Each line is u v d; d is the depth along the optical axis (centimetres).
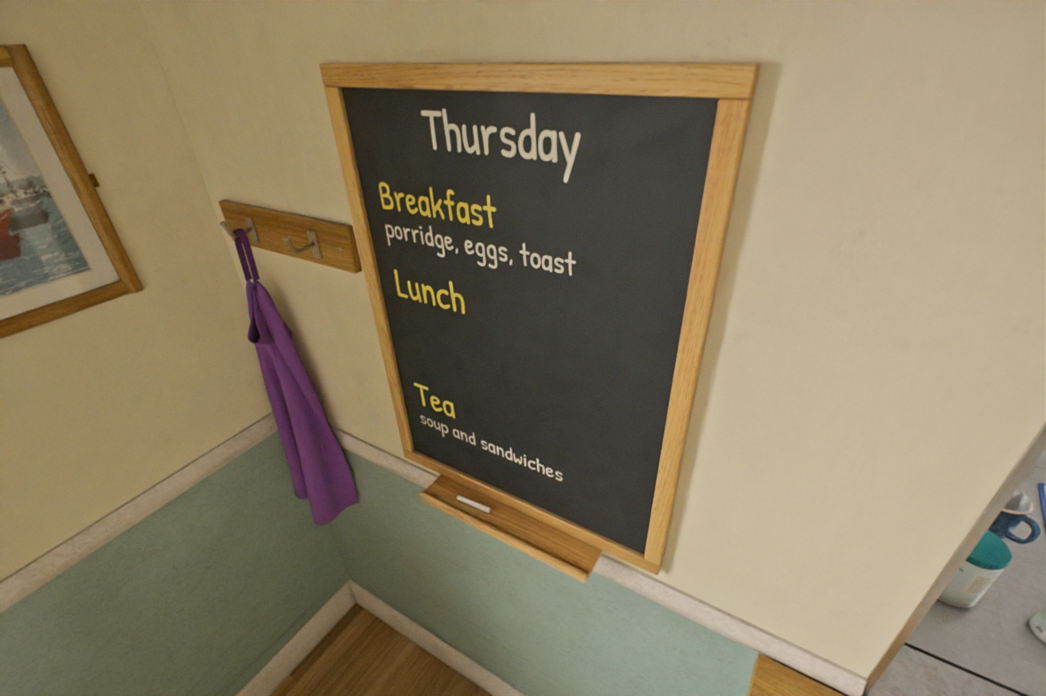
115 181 97.1
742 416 68.8
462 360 91.9
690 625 96.7
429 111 69.8
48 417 98.0
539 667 140.8
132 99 96.0
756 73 48.3
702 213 56.4
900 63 43.9
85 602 112.7
